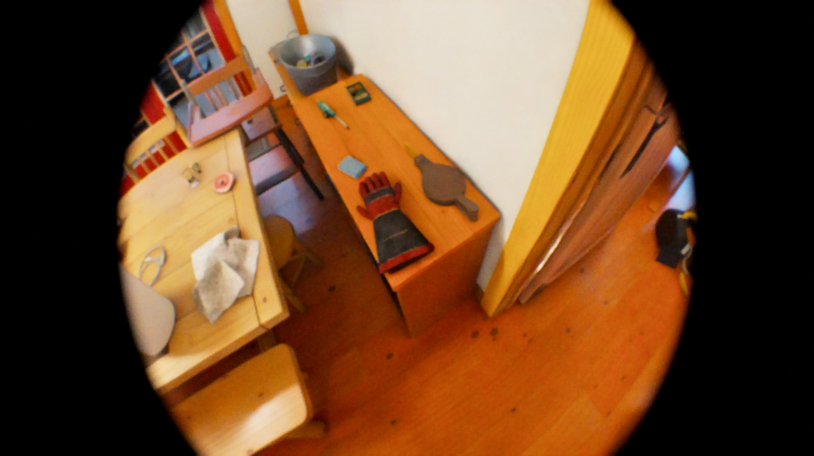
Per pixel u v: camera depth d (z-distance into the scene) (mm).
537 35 473
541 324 1323
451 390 1211
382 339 1365
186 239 858
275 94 2527
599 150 520
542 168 607
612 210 990
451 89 817
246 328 674
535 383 1183
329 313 1463
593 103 422
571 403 1115
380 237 799
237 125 1204
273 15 2052
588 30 365
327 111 1239
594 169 583
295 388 862
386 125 1160
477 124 784
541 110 555
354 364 1312
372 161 1047
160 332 633
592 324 1288
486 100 700
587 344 1241
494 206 903
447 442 1099
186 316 704
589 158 514
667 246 1352
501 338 1310
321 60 1724
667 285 1326
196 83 1298
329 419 1186
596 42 364
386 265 751
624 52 330
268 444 775
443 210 890
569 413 1095
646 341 1196
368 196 876
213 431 790
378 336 1375
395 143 1091
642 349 1180
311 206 1887
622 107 437
